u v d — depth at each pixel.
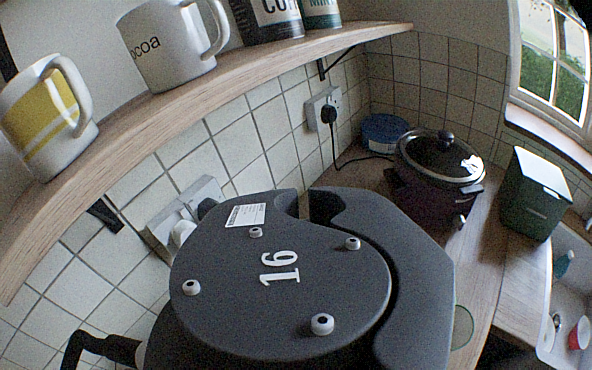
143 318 0.445
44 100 0.104
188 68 0.177
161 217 0.380
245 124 0.450
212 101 0.171
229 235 0.062
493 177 0.524
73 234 0.286
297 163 0.623
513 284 0.320
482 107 0.470
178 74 0.177
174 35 0.150
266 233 0.061
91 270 0.328
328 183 0.707
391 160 0.694
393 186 0.480
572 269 0.275
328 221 0.101
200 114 0.169
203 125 0.387
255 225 0.066
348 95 0.682
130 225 0.363
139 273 0.404
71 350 0.060
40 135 0.113
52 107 0.112
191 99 0.158
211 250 0.055
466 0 0.247
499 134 0.472
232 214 0.076
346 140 0.777
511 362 0.279
